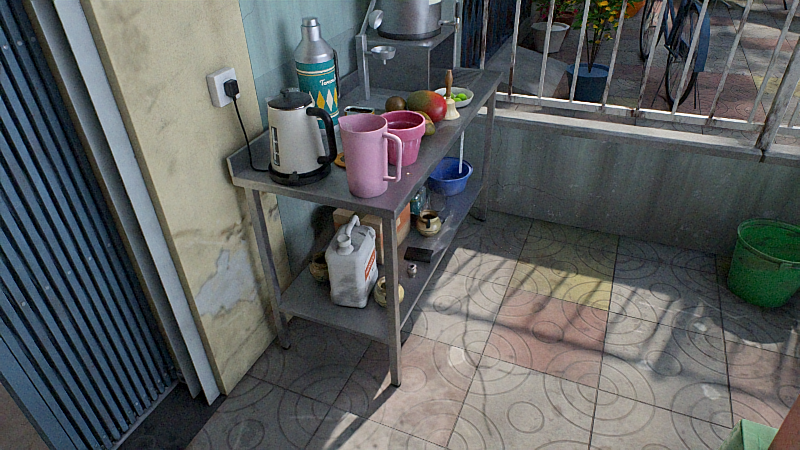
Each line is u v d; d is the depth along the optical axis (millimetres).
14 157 1194
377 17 1712
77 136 1292
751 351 1845
